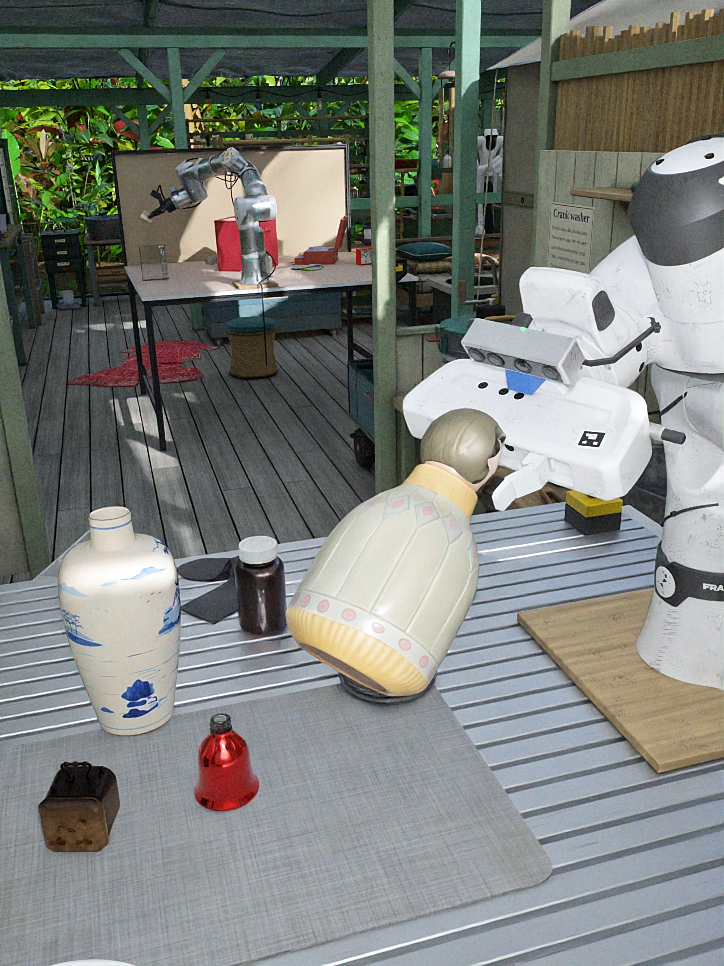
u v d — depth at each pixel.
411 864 0.809
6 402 2.920
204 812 0.877
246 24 6.937
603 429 0.631
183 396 5.632
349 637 0.542
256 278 4.536
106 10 6.566
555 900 0.771
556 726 0.996
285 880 0.795
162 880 0.798
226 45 6.835
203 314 7.362
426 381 0.738
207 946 0.732
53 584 1.342
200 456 4.568
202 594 1.302
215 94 8.932
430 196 7.676
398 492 0.600
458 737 0.976
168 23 6.981
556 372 0.628
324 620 0.551
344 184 5.669
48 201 11.073
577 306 0.660
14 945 0.737
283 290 4.548
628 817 0.866
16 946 0.737
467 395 0.708
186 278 4.892
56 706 1.053
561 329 0.690
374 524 0.572
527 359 0.639
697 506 0.985
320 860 0.816
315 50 8.117
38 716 1.035
